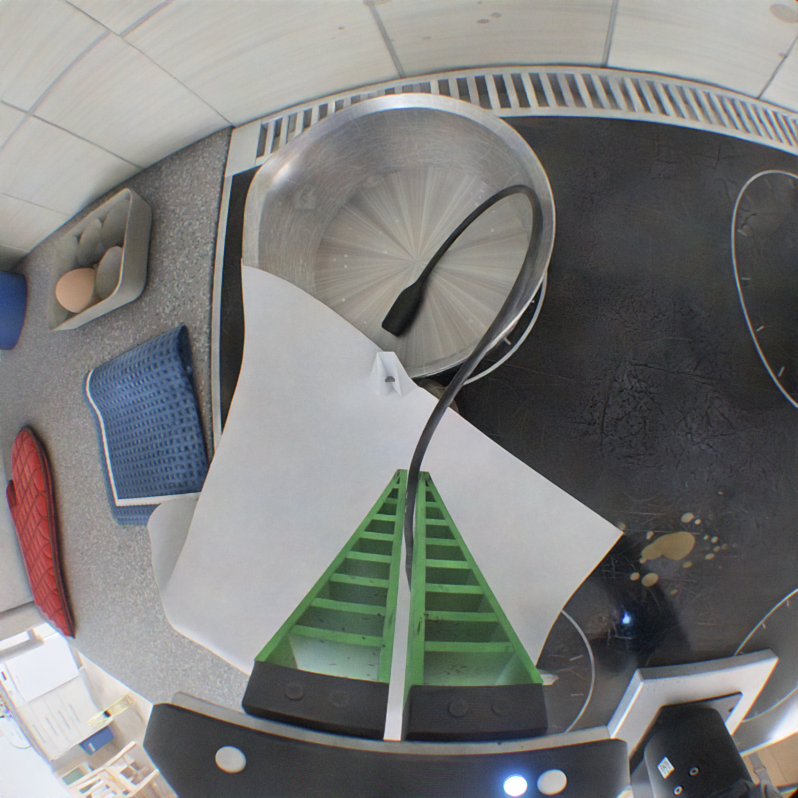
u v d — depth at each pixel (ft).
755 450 0.530
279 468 0.501
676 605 0.570
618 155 0.599
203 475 0.845
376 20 0.541
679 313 0.581
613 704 0.592
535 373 0.660
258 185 0.555
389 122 0.544
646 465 0.603
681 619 0.564
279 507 0.515
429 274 0.693
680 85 0.532
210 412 0.862
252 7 0.450
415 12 0.513
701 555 0.561
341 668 0.279
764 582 0.502
